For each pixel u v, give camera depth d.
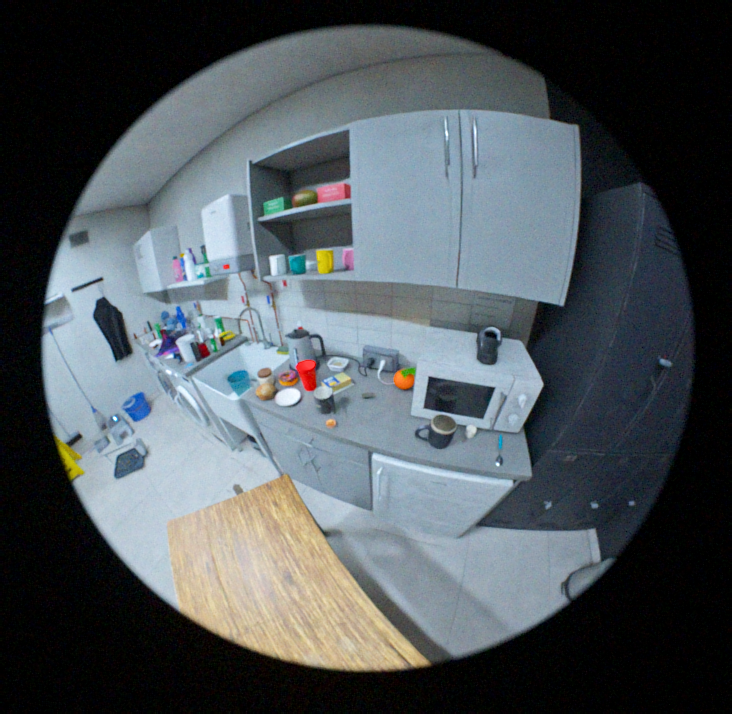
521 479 0.559
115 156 0.488
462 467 0.623
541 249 0.497
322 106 0.673
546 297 0.553
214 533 0.472
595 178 0.434
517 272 0.561
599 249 0.384
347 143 0.643
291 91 0.635
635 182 0.330
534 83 0.318
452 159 0.471
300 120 0.739
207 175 1.073
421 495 0.772
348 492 1.086
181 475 1.261
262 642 0.196
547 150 0.340
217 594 0.289
